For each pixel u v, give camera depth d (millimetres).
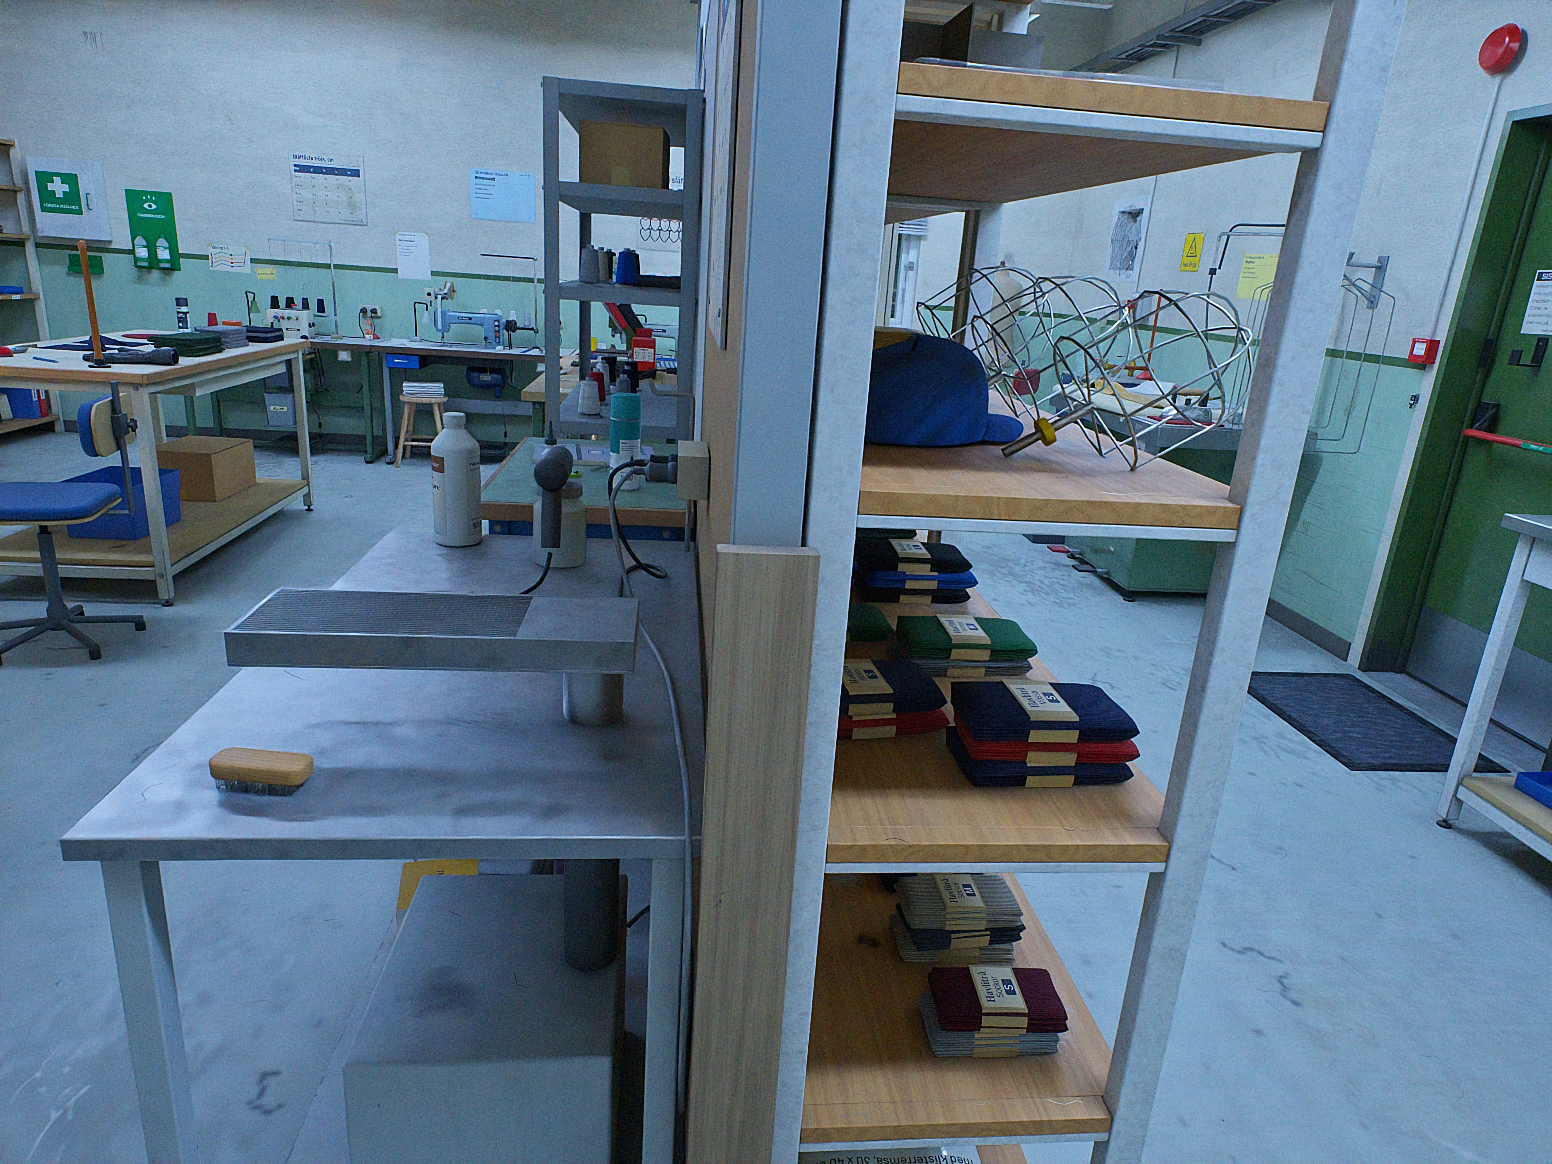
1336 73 795
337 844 906
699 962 950
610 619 1143
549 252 2557
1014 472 989
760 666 861
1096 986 2031
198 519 4247
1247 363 4767
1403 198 3785
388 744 1078
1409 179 3758
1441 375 3552
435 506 1788
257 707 1141
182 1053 1003
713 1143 1021
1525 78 3263
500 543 1844
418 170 6348
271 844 899
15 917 2015
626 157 2575
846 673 1231
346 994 1869
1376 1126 1737
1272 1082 1816
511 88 6259
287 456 6355
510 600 1186
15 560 3635
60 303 6369
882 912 1446
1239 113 795
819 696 911
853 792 1065
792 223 771
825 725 921
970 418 1106
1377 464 3871
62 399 6547
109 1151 1524
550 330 2617
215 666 3229
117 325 6444
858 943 1376
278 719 1116
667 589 1652
